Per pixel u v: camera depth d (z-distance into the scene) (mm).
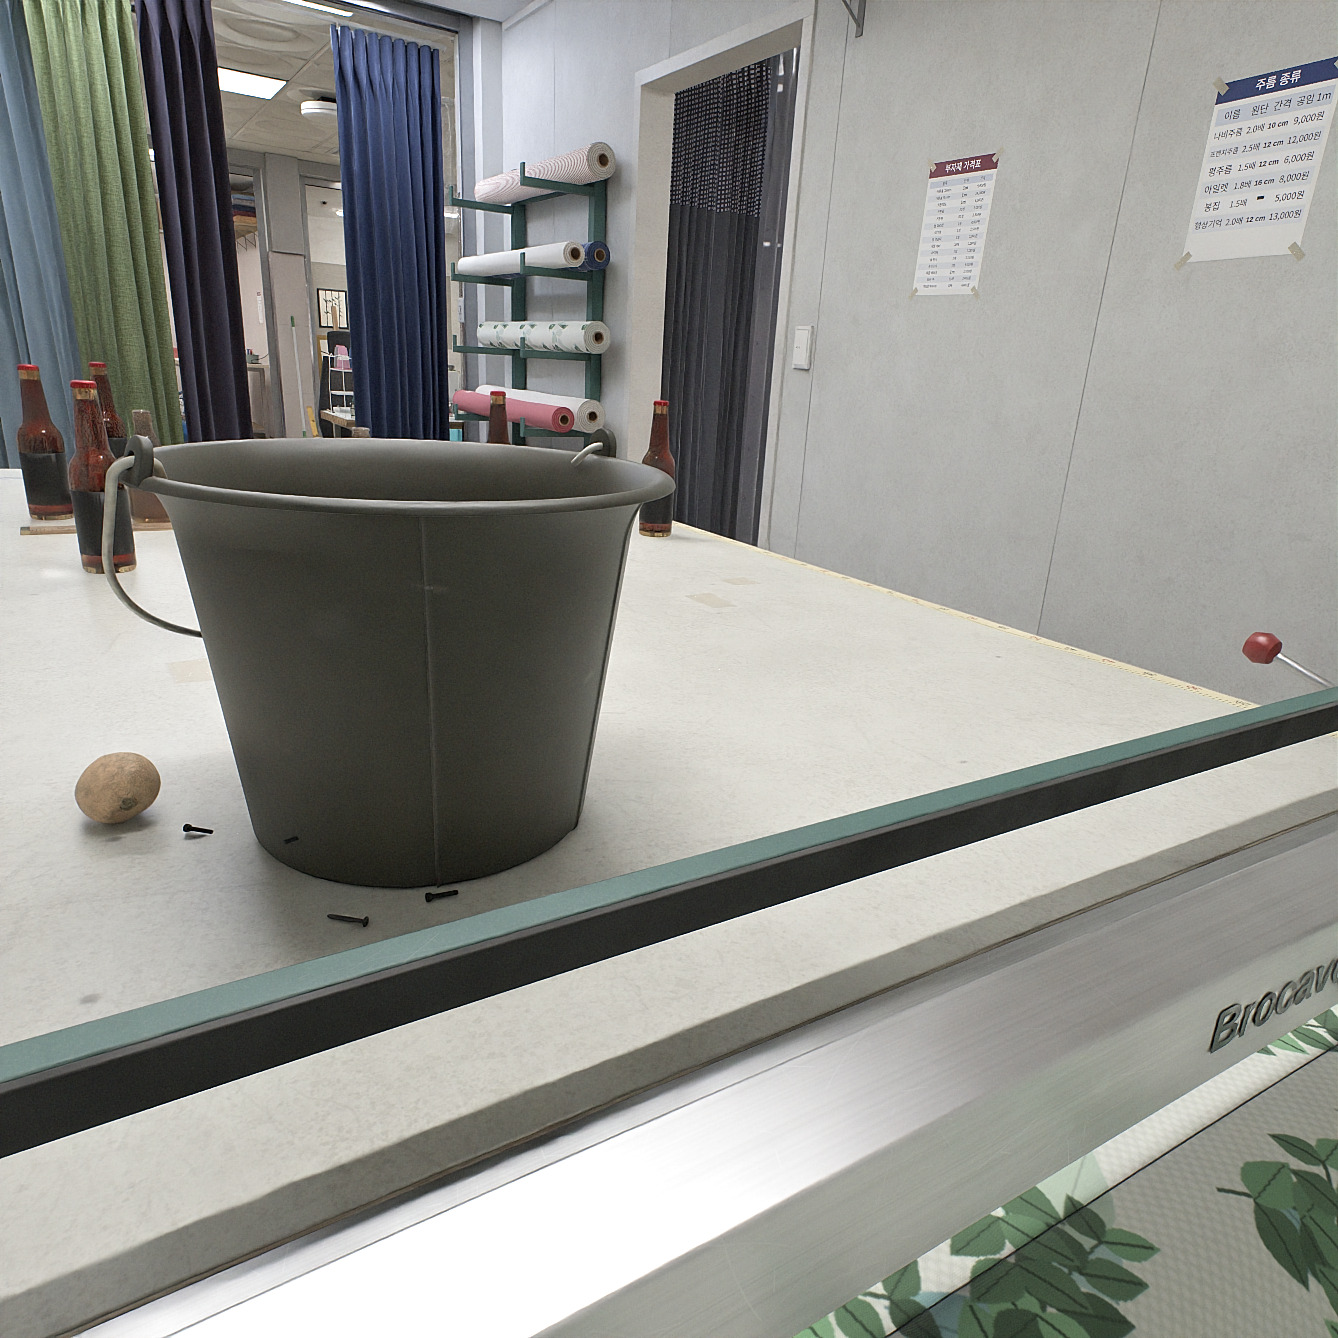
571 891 403
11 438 4034
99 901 530
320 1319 201
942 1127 262
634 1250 219
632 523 576
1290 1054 462
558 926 383
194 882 552
